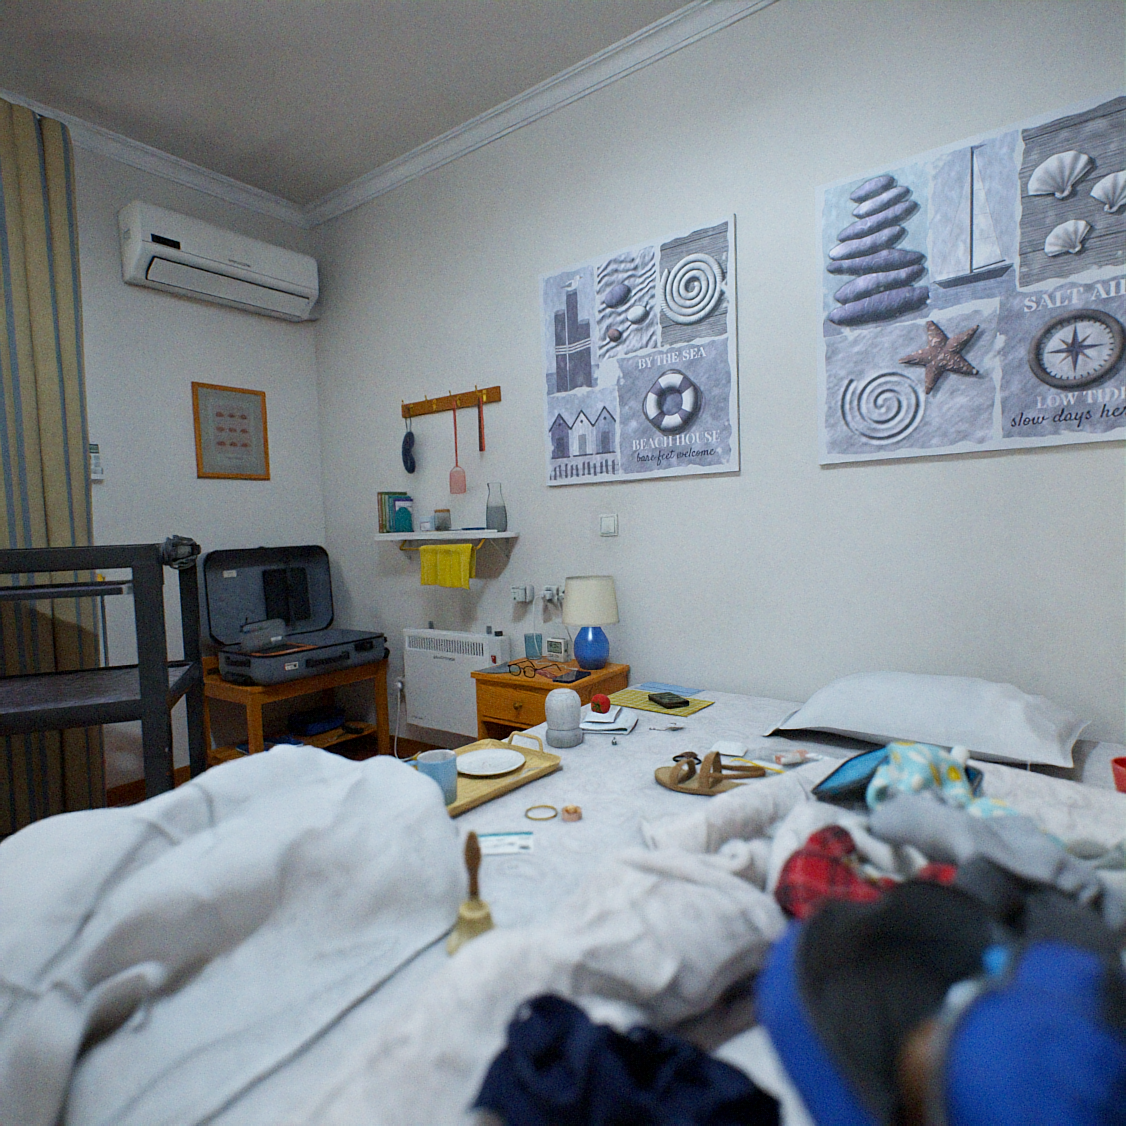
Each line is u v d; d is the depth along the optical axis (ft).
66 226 7.792
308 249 11.709
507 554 9.500
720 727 6.323
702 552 7.780
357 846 3.318
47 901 2.900
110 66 7.956
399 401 10.620
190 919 2.886
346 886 3.221
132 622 9.562
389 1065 2.165
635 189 7.994
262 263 10.357
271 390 11.174
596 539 8.621
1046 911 2.095
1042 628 5.961
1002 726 5.014
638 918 2.658
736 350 7.338
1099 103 5.489
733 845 3.083
